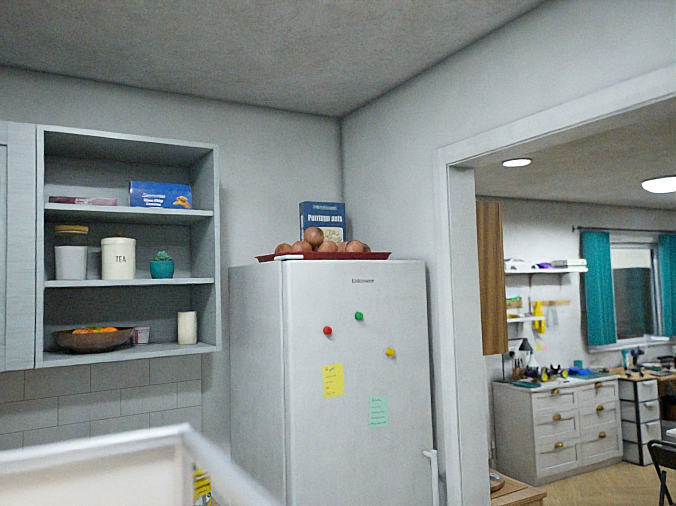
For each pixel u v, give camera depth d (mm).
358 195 2406
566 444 4579
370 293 1819
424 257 2003
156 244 2072
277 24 1627
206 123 2224
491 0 1531
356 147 2423
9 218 1573
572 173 4045
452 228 1884
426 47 1814
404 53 1855
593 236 5410
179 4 1503
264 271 1839
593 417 4787
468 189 1935
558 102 1508
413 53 1857
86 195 1964
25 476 701
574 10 1470
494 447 4651
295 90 2168
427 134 1994
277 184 2364
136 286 2026
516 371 4826
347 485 1724
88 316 1939
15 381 1828
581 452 4663
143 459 766
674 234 6097
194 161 2065
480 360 1905
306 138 2452
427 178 1992
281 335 1717
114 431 1965
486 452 1887
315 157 2468
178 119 2168
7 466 679
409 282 1903
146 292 2042
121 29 1639
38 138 1624
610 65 1378
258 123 2339
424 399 1899
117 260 1808
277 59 1872
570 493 4268
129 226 2029
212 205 1894
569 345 5350
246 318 1985
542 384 4610
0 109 1870
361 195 2384
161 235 2084
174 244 2106
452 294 1871
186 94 2183
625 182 4503
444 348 1886
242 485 562
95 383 1945
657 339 5492
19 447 1821
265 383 1823
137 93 2097
